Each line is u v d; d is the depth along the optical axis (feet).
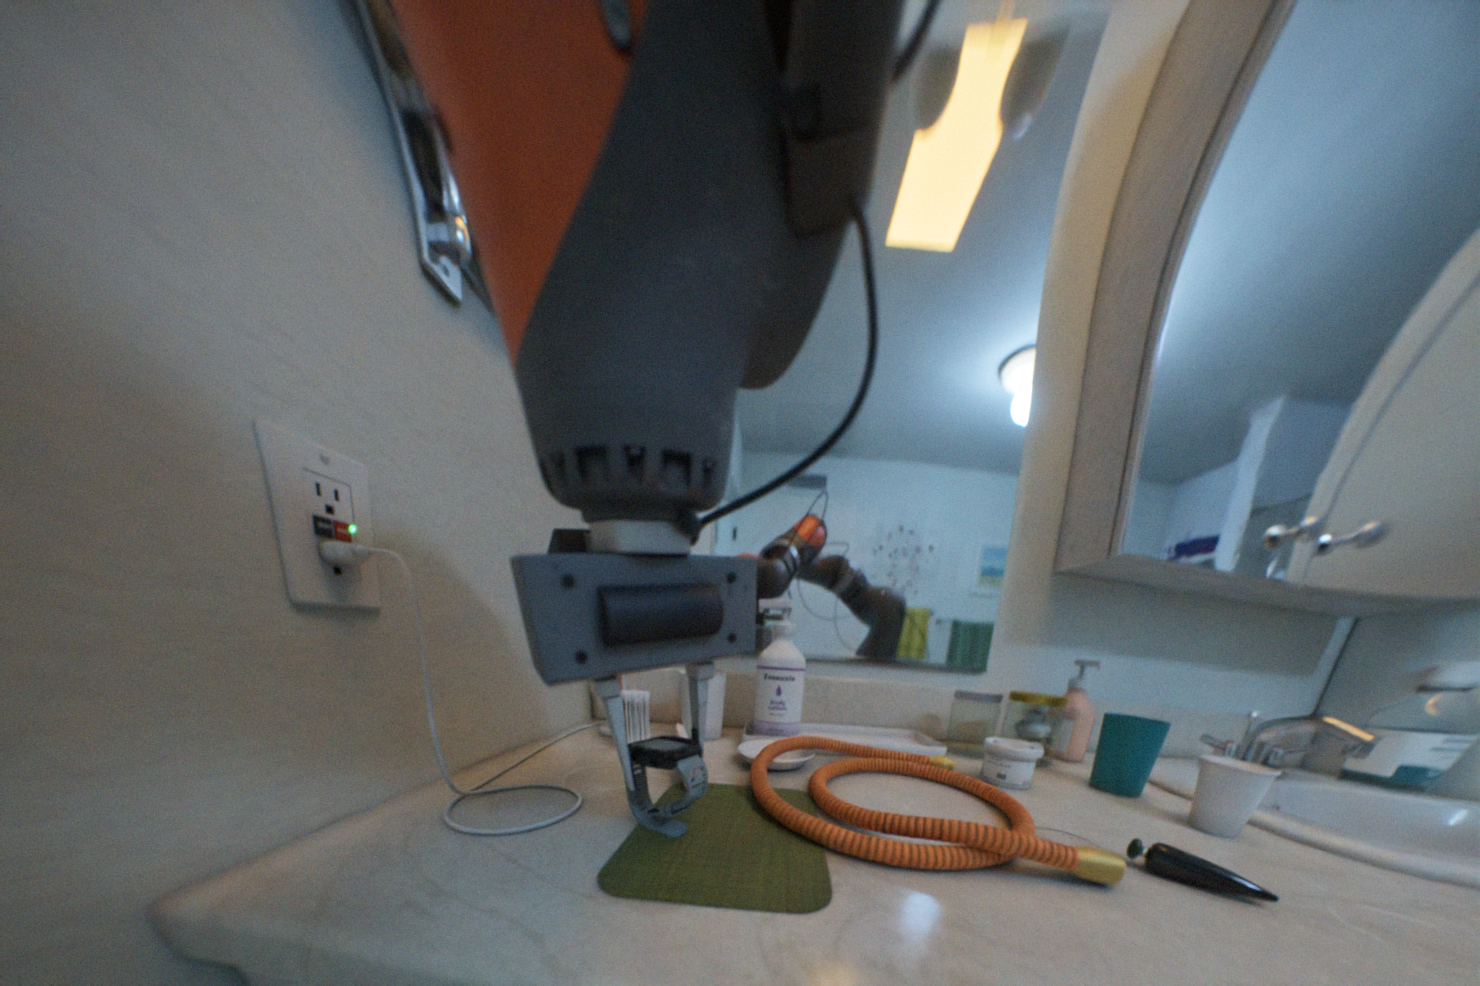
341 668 0.813
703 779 0.845
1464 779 1.544
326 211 0.651
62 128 0.465
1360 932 0.595
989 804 1.215
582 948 0.540
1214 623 1.941
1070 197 1.405
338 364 0.692
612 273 0.351
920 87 1.315
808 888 0.719
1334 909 0.664
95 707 0.455
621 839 0.865
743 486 1.853
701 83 0.292
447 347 0.947
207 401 0.529
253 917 0.498
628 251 0.343
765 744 1.649
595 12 0.263
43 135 0.456
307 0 0.658
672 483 0.515
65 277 0.449
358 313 0.712
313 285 0.637
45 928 0.439
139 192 0.494
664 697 2.149
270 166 0.592
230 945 0.504
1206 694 2.066
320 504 0.700
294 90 0.627
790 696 1.709
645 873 0.732
